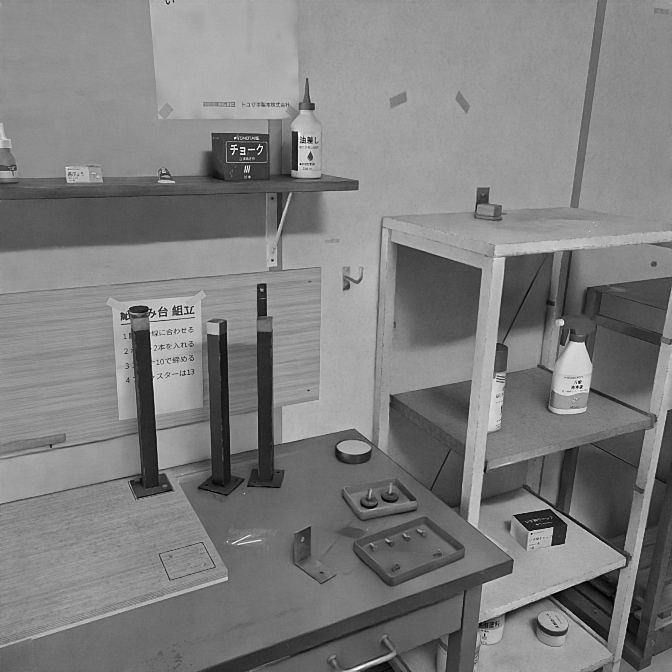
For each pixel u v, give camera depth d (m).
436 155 1.601
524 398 1.728
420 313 1.714
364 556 1.188
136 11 1.216
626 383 2.190
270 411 1.395
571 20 1.674
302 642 1.027
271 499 1.382
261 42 1.332
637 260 2.045
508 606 1.574
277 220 1.456
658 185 1.993
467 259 1.324
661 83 1.880
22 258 1.244
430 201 1.631
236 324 1.472
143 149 1.288
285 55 1.362
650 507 2.462
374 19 1.432
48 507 1.300
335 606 1.083
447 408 1.655
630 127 1.873
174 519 1.270
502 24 1.584
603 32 1.732
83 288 1.299
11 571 1.117
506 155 1.699
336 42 1.407
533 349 1.944
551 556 1.747
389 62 1.476
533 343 1.937
